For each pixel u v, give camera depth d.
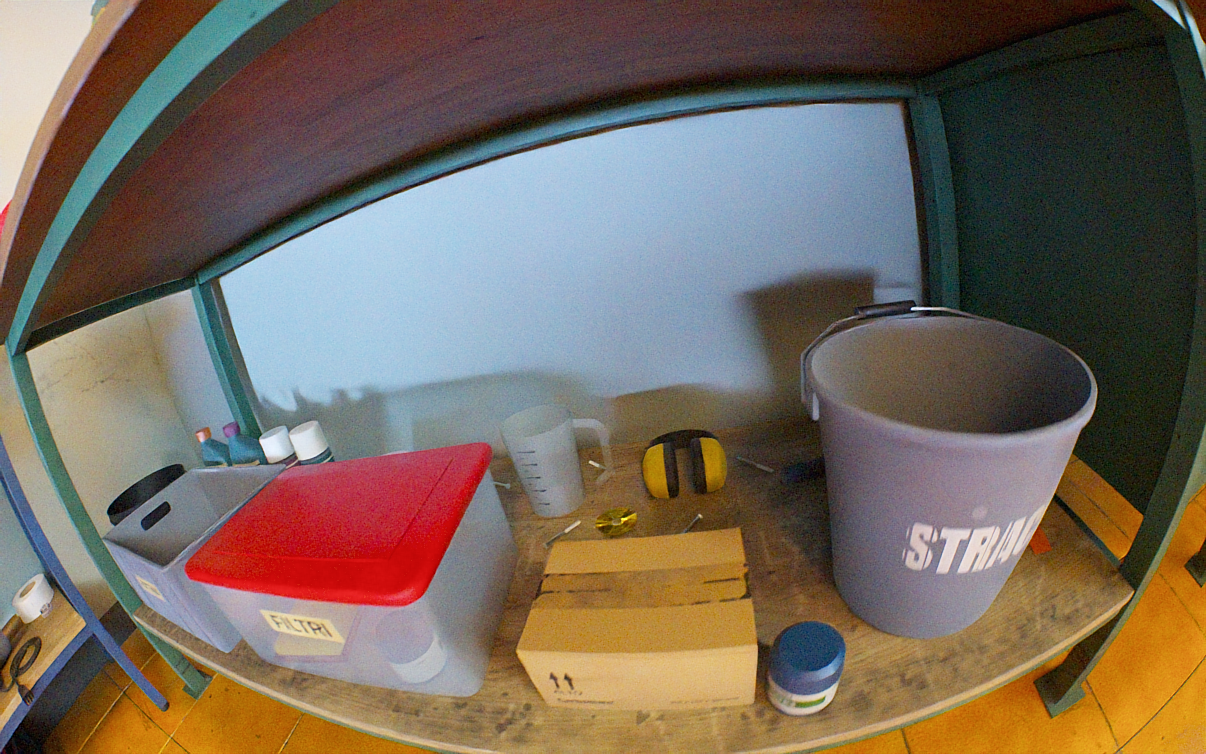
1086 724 0.194
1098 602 0.215
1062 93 0.253
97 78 0.103
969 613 0.281
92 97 0.114
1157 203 0.163
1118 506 0.469
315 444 0.703
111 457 0.803
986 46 0.329
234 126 0.289
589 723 0.338
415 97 0.418
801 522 0.537
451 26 0.283
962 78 0.411
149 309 0.978
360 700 0.377
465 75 0.400
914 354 0.442
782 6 0.320
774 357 0.815
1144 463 0.226
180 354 1.014
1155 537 0.172
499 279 0.826
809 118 0.653
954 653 0.279
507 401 0.913
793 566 0.470
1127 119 0.164
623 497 0.695
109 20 0.079
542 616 0.368
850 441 0.308
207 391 1.042
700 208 0.739
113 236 0.335
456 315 0.861
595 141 0.719
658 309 0.811
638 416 0.890
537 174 0.750
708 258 0.768
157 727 0.422
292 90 0.283
